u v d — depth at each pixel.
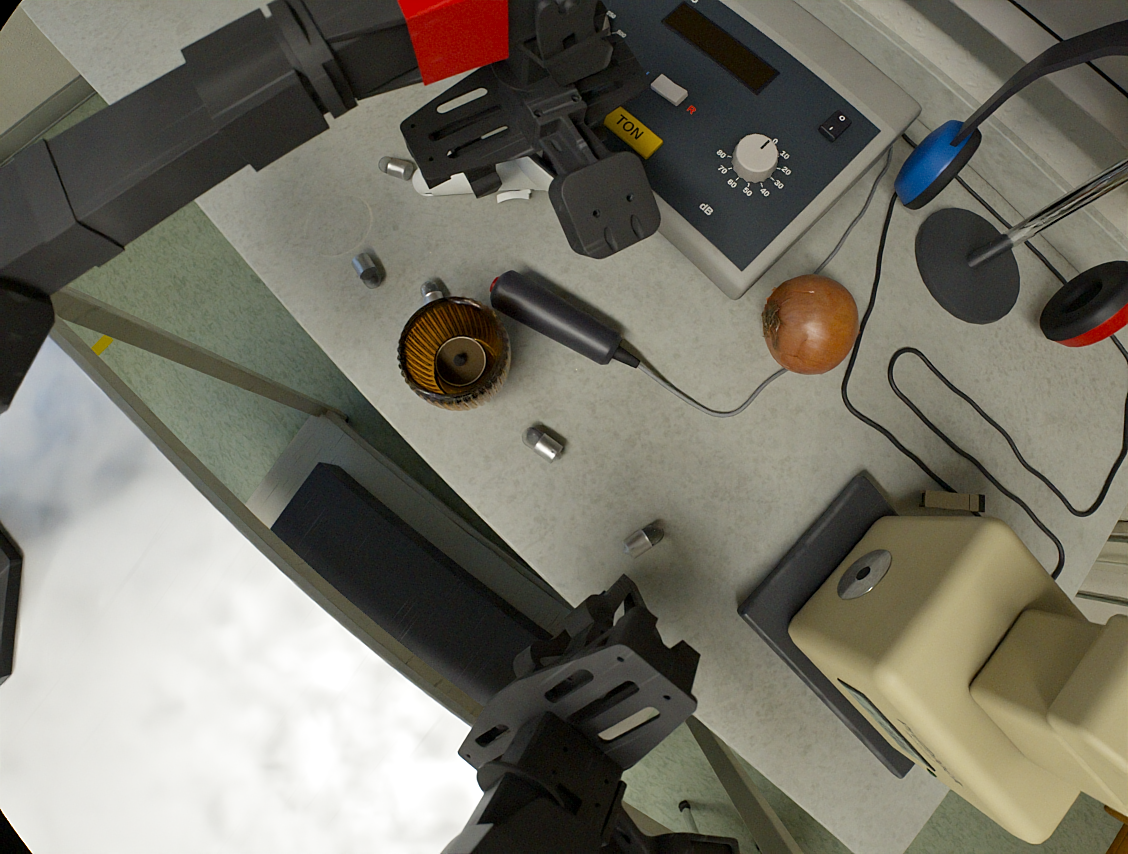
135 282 1.304
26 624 0.307
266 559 0.327
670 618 0.368
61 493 0.324
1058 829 1.168
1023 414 0.412
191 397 1.257
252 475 1.233
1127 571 0.653
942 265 0.419
